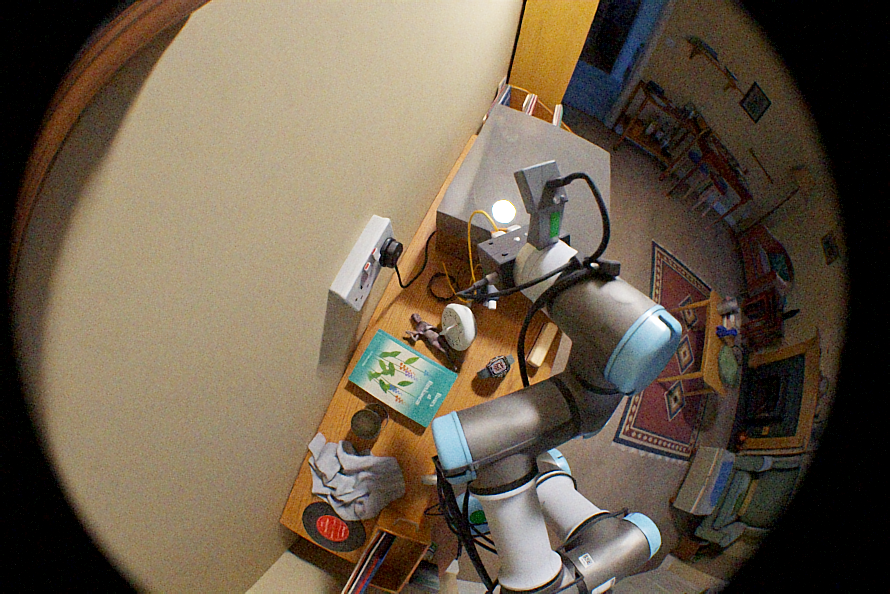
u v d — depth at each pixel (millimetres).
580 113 1976
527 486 149
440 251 640
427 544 351
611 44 2336
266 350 261
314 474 477
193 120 87
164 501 97
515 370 566
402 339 589
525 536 133
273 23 89
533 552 125
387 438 517
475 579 822
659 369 124
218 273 162
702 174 1296
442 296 622
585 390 166
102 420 53
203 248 139
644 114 1550
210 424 182
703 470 735
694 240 1537
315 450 494
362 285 404
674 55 817
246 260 189
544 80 860
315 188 241
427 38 263
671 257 1465
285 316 279
